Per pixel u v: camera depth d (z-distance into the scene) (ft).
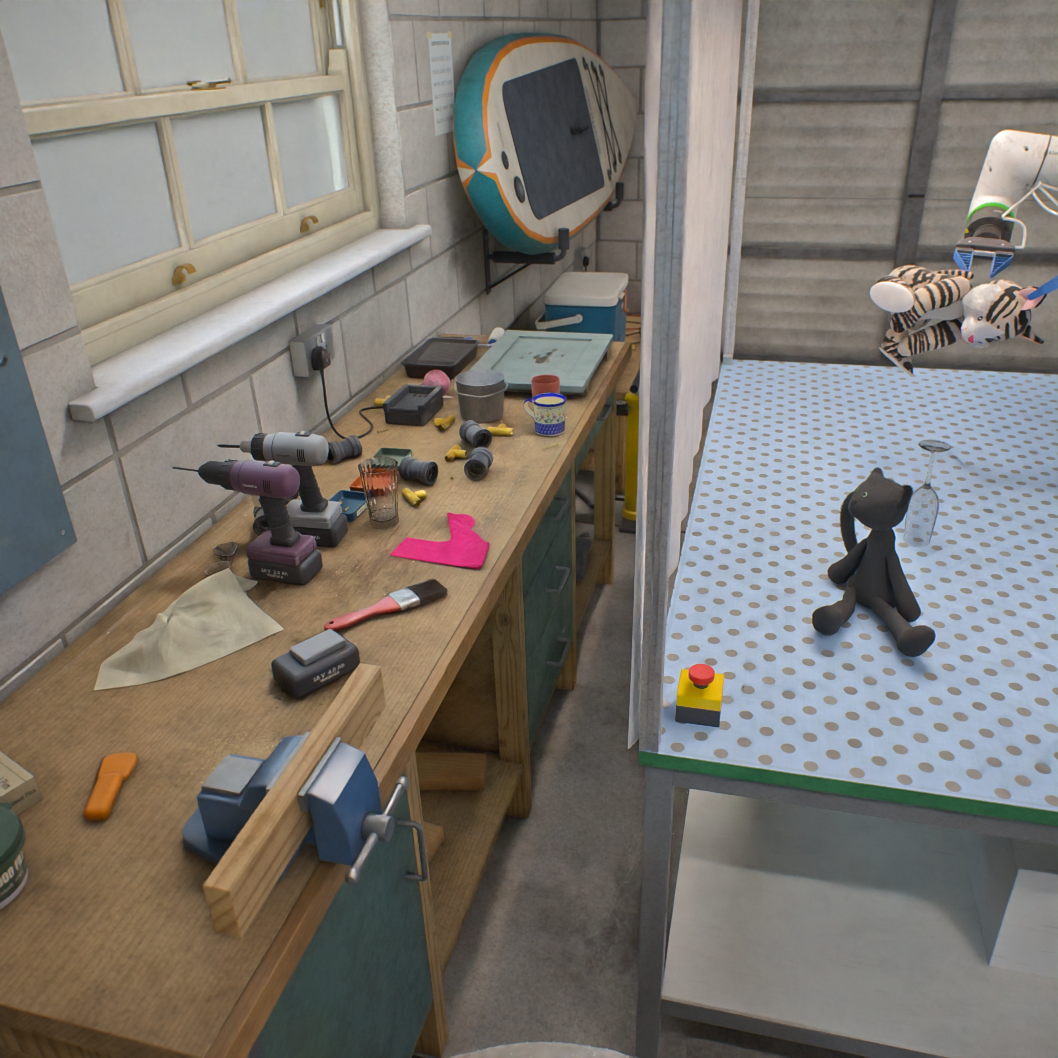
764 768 4.421
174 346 5.758
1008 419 8.148
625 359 9.336
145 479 5.575
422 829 4.710
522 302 13.167
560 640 8.124
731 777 4.493
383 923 4.668
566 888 7.065
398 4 8.311
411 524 6.185
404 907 4.950
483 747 7.627
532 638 7.222
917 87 15.162
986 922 5.647
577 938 6.673
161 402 5.650
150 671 4.785
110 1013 3.125
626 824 7.614
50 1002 3.167
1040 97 14.710
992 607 5.566
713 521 6.637
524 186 10.143
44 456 4.710
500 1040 6.015
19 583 4.702
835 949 5.660
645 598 4.133
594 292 12.125
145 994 3.183
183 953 3.322
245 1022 3.090
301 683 4.531
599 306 11.973
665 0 3.033
